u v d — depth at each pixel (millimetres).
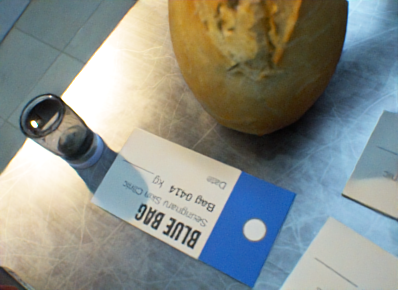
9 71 1485
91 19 1486
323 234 217
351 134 236
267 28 198
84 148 261
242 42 198
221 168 245
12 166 286
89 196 262
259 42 197
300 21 194
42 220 264
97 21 1474
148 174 255
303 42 198
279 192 231
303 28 195
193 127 263
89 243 250
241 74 204
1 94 1451
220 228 231
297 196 230
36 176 278
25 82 1445
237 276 219
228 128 257
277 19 193
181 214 240
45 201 269
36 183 276
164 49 294
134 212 248
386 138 228
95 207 258
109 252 244
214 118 238
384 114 234
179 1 214
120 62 299
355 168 226
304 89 212
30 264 254
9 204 275
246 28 196
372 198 217
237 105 214
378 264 205
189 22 208
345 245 212
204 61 209
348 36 261
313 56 204
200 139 259
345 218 219
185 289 225
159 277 231
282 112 217
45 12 1560
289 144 243
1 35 1540
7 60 1510
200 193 242
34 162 283
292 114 221
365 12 265
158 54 293
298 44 197
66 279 244
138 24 309
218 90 214
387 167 222
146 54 296
